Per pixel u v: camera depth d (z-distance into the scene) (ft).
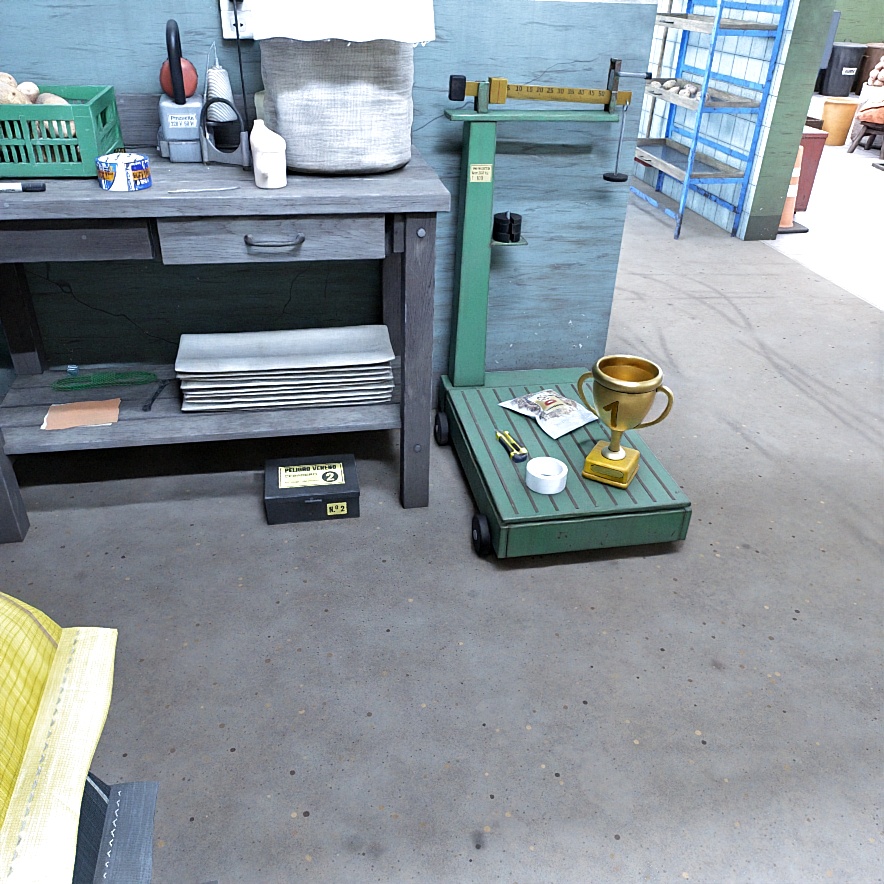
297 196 5.351
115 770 4.663
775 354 10.134
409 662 5.459
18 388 6.995
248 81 6.587
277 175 5.432
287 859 4.236
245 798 4.535
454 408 7.632
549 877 4.198
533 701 5.204
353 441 7.954
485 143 6.718
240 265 7.371
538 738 4.955
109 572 6.152
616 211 7.796
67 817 2.039
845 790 4.708
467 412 7.436
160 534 6.576
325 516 6.791
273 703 5.121
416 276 5.886
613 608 5.989
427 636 5.676
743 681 5.411
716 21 12.561
